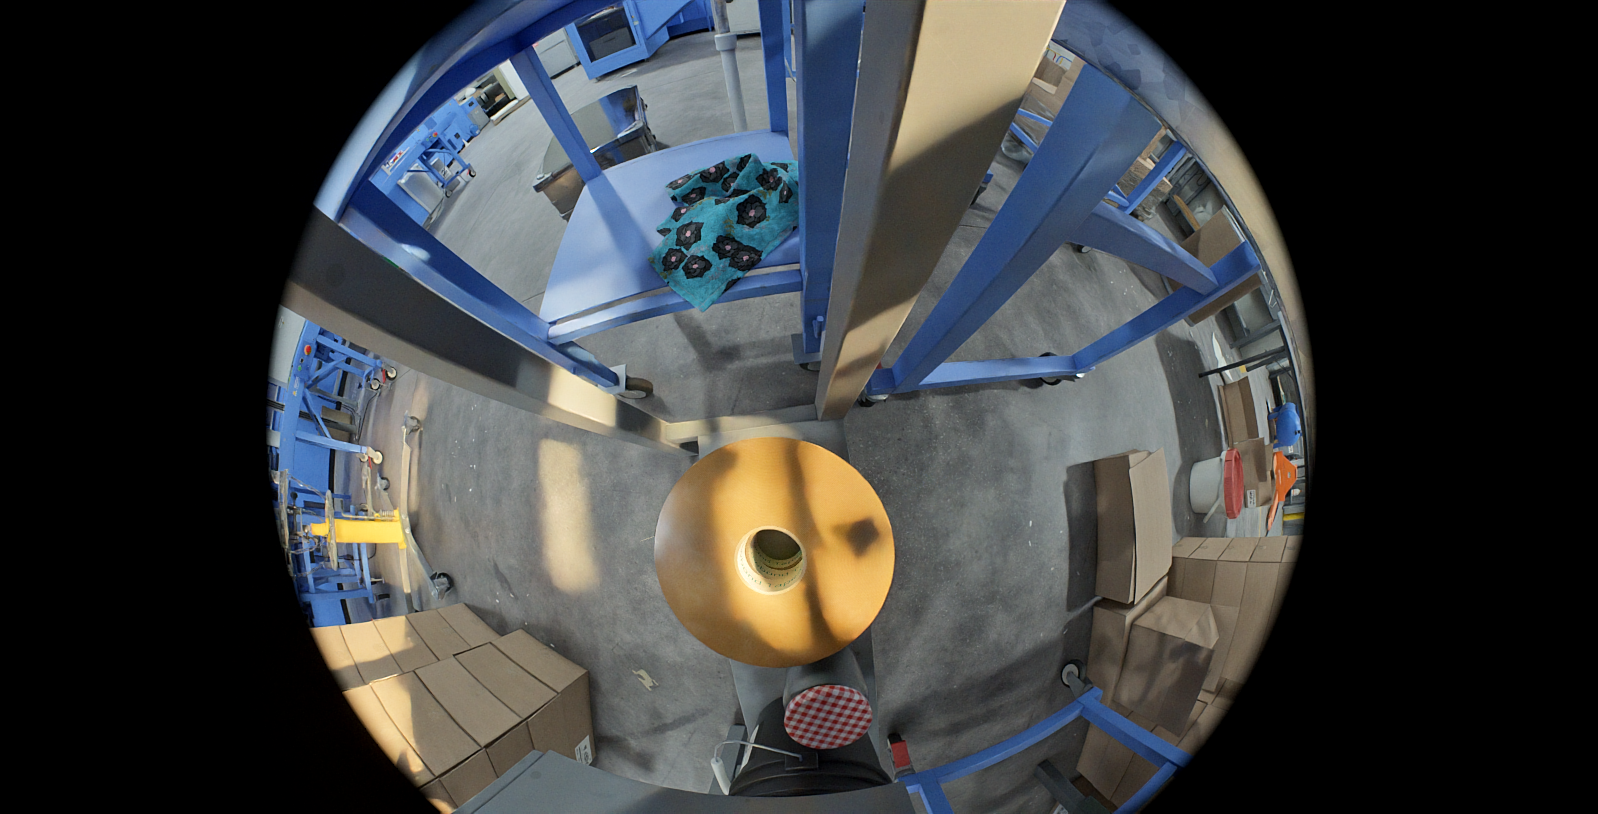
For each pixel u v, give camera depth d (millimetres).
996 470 678
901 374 499
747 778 211
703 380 753
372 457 664
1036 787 355
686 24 1894
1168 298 240
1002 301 252
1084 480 654
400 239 101
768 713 360
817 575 317
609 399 350
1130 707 249
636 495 696
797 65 126
